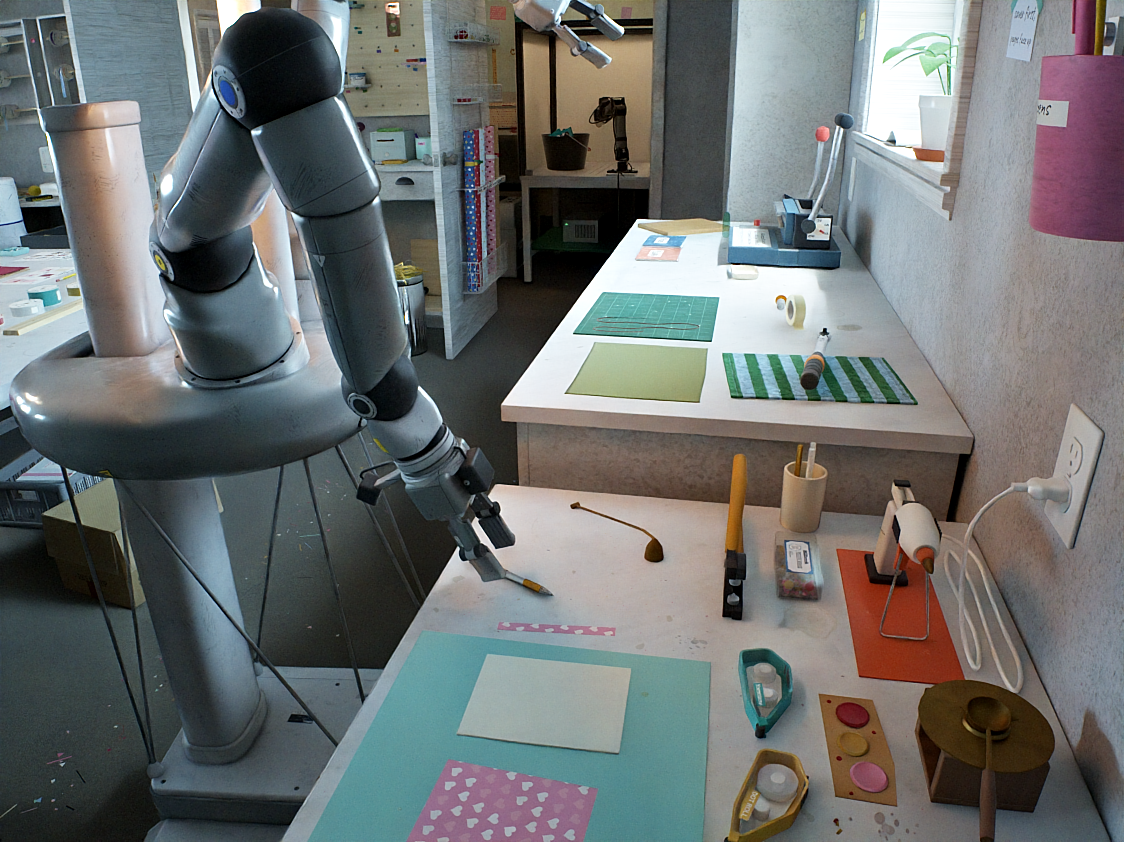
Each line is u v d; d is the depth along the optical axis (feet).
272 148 1.915
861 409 3.561
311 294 3.827
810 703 2.356
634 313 4.998
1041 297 2.646
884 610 2.596
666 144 13.827
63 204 3.250
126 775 5.262
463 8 12.302
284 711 4.830
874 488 3.497
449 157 11.857
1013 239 2.948
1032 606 2.544
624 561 3.078
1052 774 2.066
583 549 3.160
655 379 3.935
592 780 2.104
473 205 12.696
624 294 5.434
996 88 3.200
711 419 3.492
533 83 17.347
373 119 14.686
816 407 3.589
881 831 1.933
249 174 2.157
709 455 3.598
